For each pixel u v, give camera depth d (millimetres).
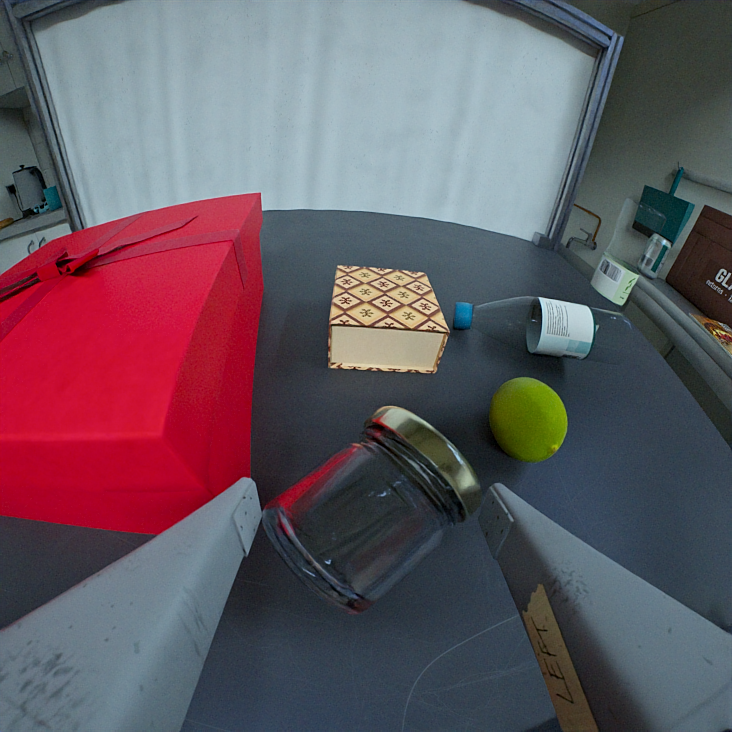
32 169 540
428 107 475
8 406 54
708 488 177
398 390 255
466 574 147
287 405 232
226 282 143
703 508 160
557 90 398
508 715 77
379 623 124
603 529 162
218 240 156
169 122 424
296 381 251
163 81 348
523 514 72
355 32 340
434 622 125
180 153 493
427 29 332
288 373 257
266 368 259
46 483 65
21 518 107
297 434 214
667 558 133
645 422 250
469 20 308
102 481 71
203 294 111
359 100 464
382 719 80
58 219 589
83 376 71
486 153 553
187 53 317
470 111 475
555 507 180
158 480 77
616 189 900
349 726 77
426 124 507
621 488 189
